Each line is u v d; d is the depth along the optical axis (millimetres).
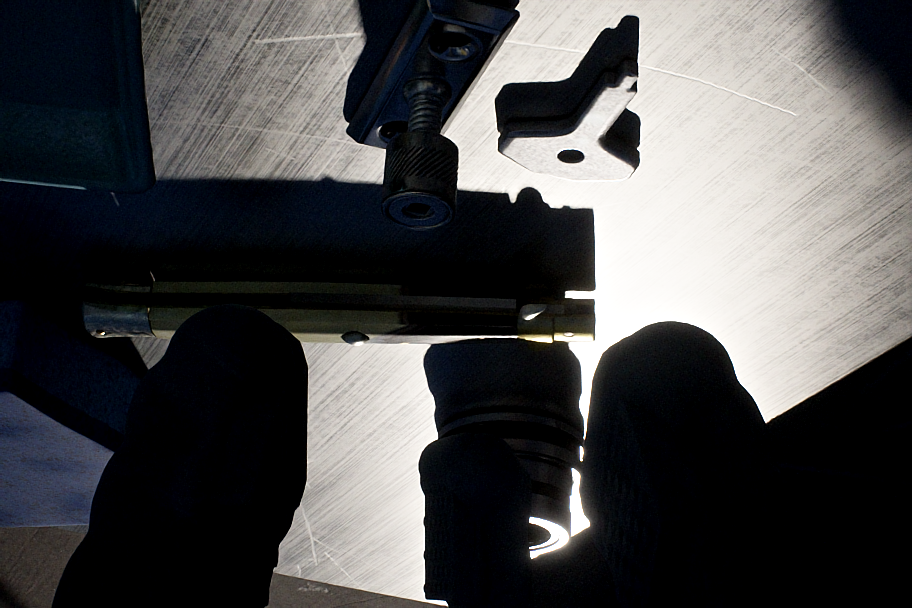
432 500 420
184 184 381
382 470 532
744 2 310
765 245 391
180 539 207
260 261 412
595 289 416
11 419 440
